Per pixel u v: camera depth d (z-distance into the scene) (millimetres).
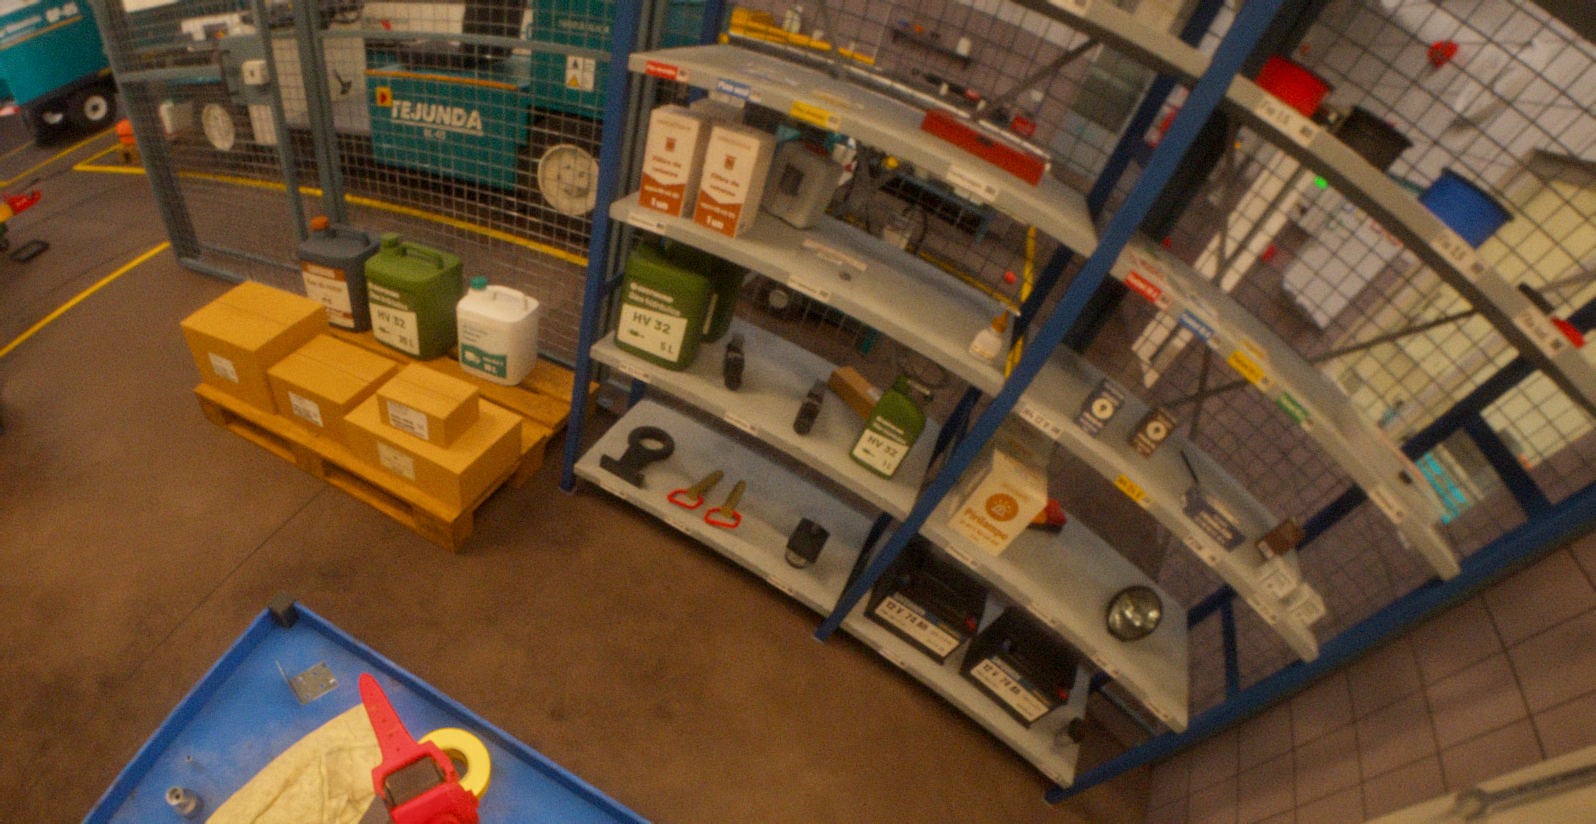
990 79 2481
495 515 1868
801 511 1745
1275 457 1288
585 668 1659
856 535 1717
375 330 1965
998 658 1394
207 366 1843
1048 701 1352
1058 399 871
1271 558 740
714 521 1682
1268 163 1384
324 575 1773
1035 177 643
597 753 1563
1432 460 1164
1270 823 963
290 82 2597
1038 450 1073
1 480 1989
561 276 2492
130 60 1624
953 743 1585
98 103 4065
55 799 1484
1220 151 474
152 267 2651
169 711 1594
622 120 891
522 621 1715
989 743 1586
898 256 1056
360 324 2015
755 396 1348
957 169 632
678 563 1807
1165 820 1388
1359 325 884
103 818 638
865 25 2681
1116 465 805
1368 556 817
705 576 1791
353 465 1764
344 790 654
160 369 2225
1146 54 345
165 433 2049
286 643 744
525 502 1892
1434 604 425
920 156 652
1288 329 1255
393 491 1722
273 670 729
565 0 1587
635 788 1527
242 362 1703
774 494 1769
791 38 2205
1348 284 905
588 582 1771
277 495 1904
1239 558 744
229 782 672
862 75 2092
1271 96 256
